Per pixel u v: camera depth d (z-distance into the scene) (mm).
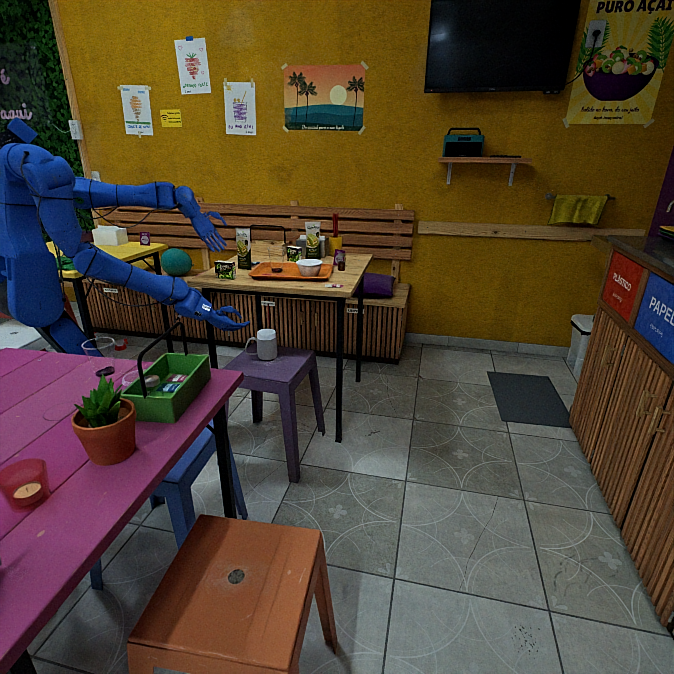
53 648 1194
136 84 2879
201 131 2899
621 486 1497
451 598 1335
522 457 1957
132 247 2456
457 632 1241
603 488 1633
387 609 1303
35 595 538
